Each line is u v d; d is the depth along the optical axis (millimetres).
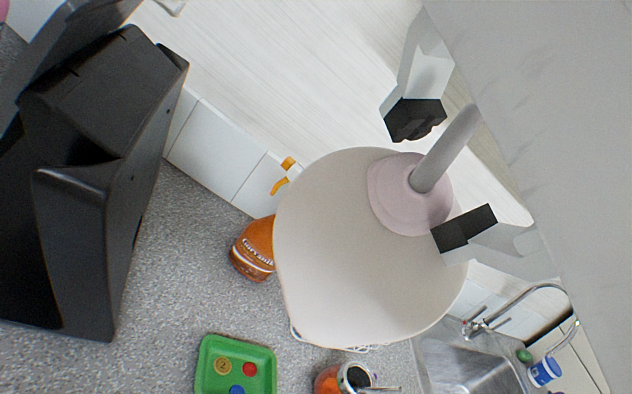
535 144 58
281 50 396
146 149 191
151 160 230
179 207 357
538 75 54
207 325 284
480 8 60
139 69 175
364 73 462
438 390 806
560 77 52
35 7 168
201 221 382
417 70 91
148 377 178
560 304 1123
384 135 529
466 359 818
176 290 275
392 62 469
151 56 196
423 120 99
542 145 57
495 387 872
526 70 56
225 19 339
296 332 403
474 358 834
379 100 494
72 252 105
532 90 56
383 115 104
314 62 424
